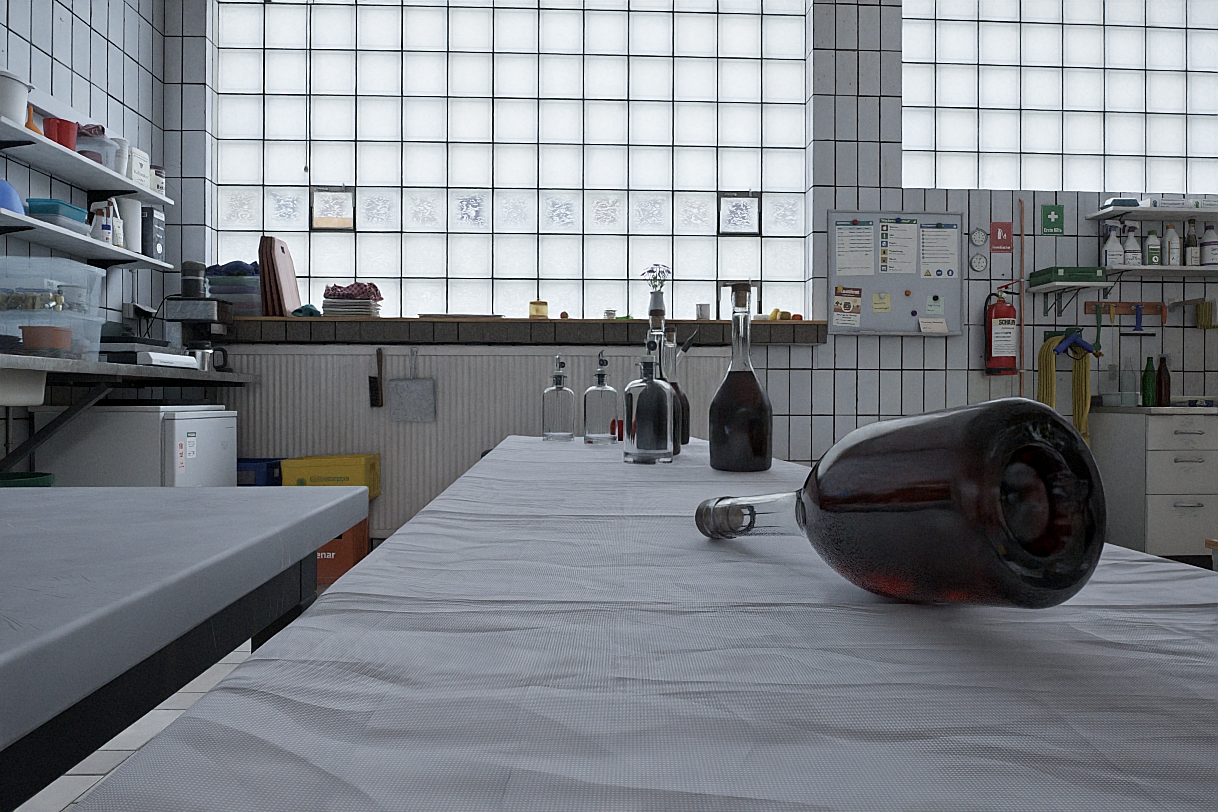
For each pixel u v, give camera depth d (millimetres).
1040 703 253
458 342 3967
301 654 292
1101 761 212
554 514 677
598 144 4193
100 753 1846
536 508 713
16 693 220
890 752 218
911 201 4133
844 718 241
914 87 4261
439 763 211
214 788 192
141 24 3747
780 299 4237
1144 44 4315
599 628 338
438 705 251
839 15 4107
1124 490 3866
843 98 4112
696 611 365
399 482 3902
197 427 3145
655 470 1110
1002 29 4280
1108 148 4311
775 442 4112
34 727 228
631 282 4200
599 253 4193
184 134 3964
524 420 3929
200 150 3968
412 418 3878
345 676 274
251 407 3869
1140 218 4136
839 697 259
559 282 4184
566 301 4186
